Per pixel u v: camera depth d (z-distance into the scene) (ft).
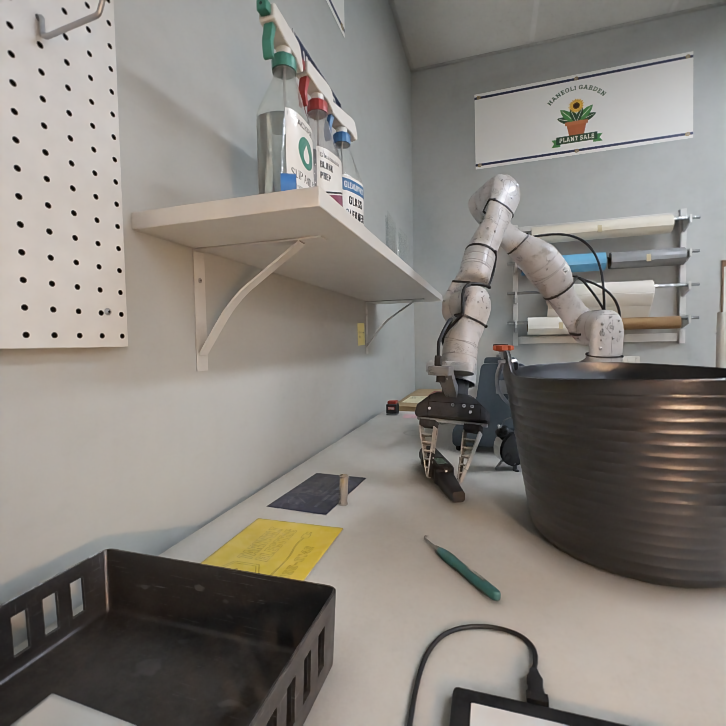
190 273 1.999
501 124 7.058
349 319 4.207
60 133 1.331
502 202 2.979
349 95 4.250
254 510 2.151
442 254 7.458
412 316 7.495
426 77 7.403
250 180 2.500
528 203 6.995
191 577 1.244
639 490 1.378
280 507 2.175
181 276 1.941
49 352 1.362
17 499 1.268
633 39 6.442
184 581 1.251
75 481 1.444
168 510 1.855
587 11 6.168
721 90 6.140
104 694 1.011
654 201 6.454
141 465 1.714
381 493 2.360
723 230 6.209
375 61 5.210
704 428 1.277
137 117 1.706
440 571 1.548
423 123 7.455
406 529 1.900
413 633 1.221
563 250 6.868
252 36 2.531
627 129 6.512
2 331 1.170
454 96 7.275
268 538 1.826
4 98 1.178
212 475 2.146
